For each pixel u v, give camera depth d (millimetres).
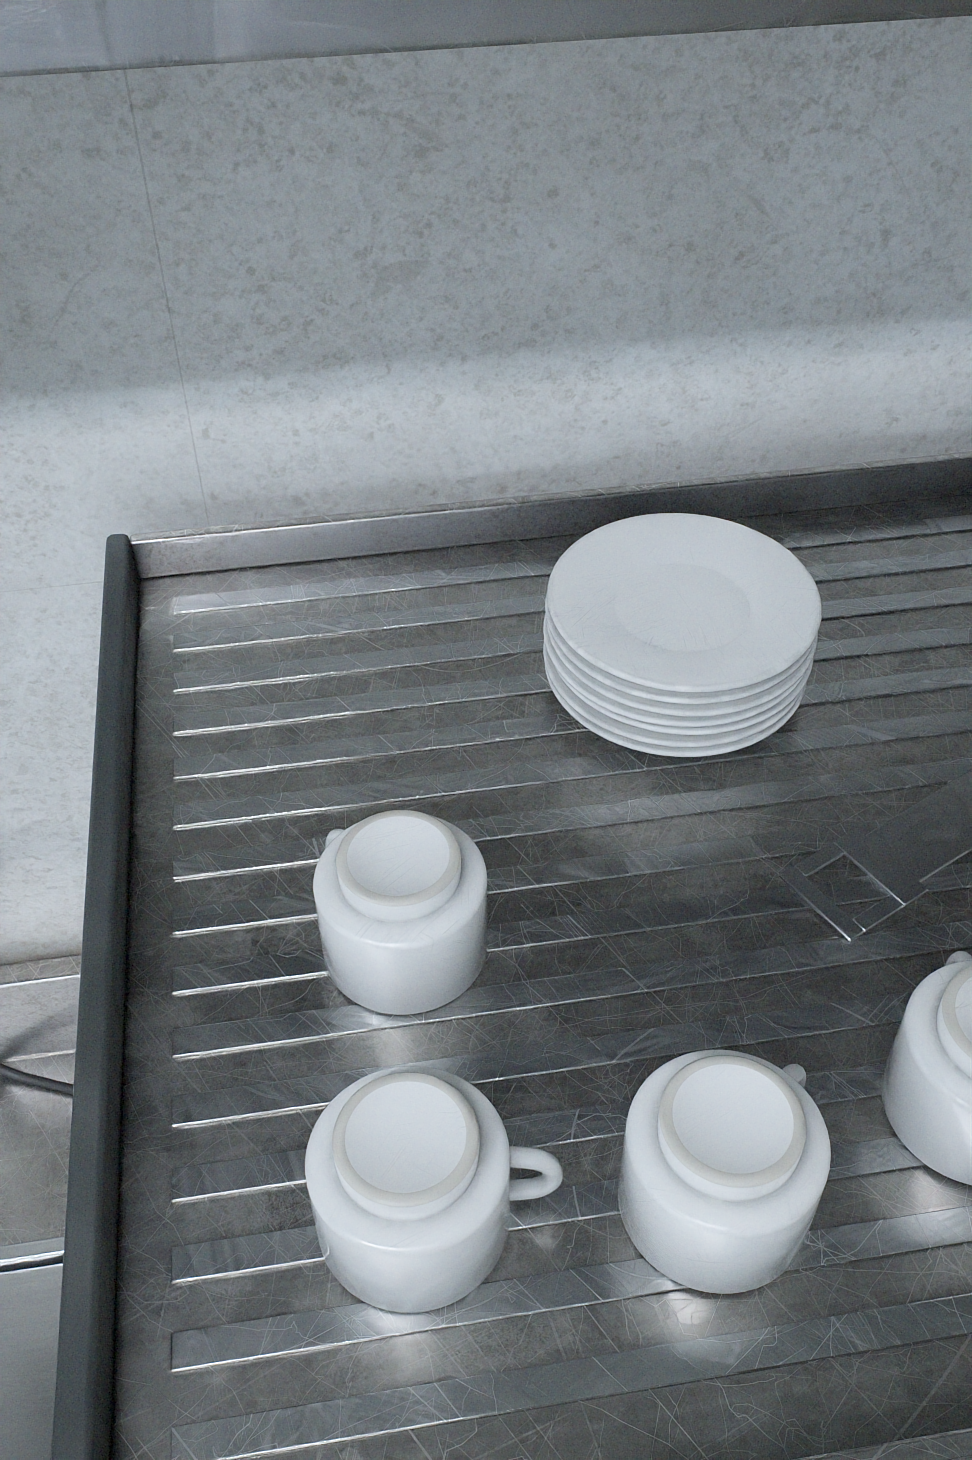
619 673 572
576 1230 460
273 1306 443
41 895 931
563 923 547
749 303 699
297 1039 510
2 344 652
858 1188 470
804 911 552
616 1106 490
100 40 276
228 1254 453
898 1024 515
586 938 542
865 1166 474
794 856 572
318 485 735
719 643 595
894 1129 481
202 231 629
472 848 516
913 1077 458
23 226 614
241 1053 508
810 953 536
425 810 591
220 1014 520
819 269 692
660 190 649
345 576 702
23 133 587
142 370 672
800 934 544
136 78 579
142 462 708
